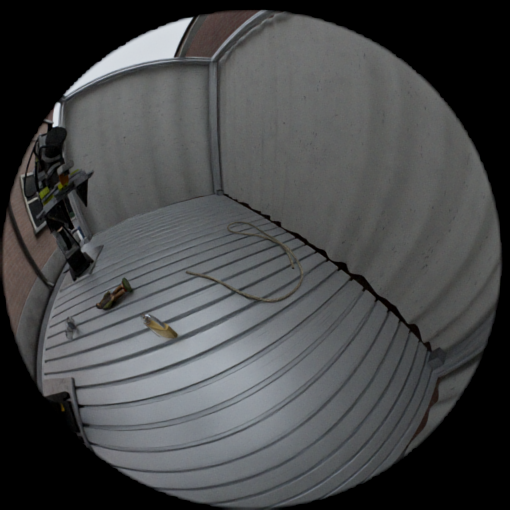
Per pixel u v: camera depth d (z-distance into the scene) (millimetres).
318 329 231
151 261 377
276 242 436
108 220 599
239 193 729
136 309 248
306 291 301
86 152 279
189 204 769
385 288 255
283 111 295
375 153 174
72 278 261
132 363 158
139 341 195
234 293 309
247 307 283
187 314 264
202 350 203
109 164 437
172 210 717
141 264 364
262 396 148
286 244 440
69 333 124
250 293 299
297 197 421
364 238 280
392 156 142
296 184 398
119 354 163
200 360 189
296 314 258
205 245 435
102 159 385
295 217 466
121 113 282
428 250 144
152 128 468
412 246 173
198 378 165
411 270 190
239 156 594
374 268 288
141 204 697
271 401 141
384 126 123
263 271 350
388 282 244
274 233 491
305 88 189
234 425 111
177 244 447
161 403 119
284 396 146
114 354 159
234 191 775
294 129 300
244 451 75
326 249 410
